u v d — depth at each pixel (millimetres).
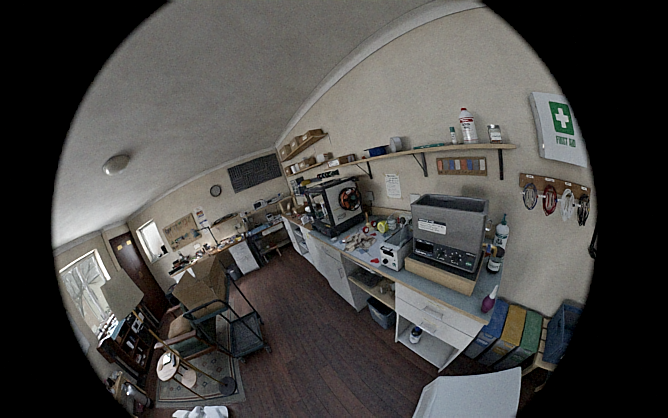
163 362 492
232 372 934
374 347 1046
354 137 1294
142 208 1855
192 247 2704
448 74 385
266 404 633
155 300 1834
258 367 1026
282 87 1043
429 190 917
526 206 310
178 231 2467
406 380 651
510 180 387
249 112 1292
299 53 623
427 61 420
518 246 410
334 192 1254
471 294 403
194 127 986
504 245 418
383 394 610
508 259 485
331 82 1103
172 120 663
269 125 1915
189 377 613
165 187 1953
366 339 1152
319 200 2527
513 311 371
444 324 488
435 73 442
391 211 1302
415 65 497
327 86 1172
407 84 634
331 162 1425
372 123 1052
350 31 440
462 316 392
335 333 1314
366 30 422
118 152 366
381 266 806
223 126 1315
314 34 449
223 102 884
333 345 1186
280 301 1968
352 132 1282
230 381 809
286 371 979
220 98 807
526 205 309
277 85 982
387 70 663
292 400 686
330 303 1729
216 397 590
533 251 304
